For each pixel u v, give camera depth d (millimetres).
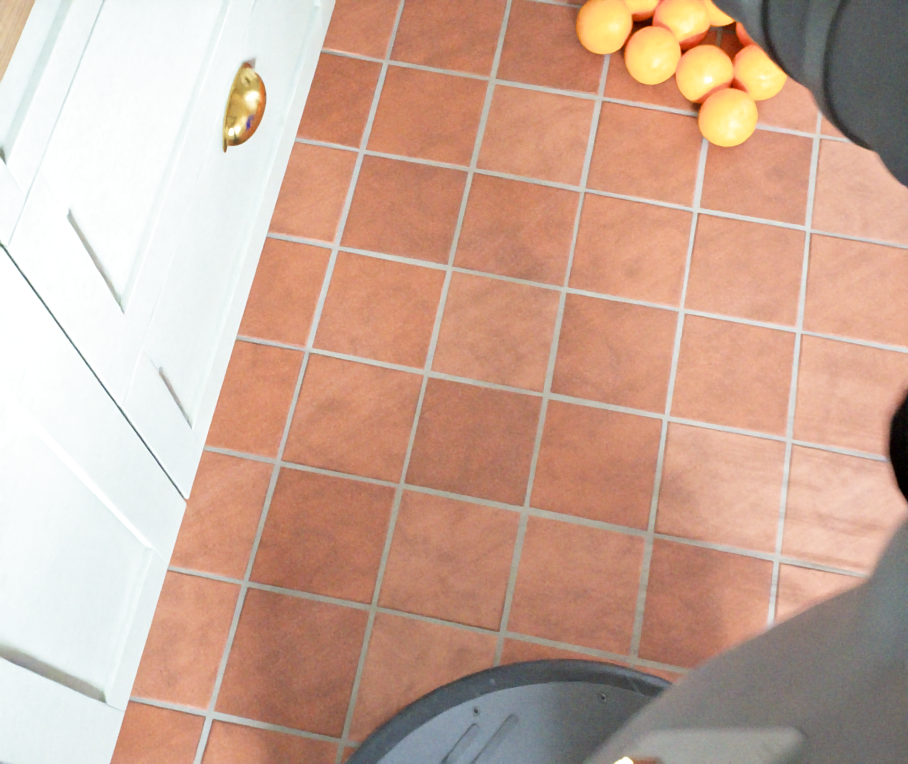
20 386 787
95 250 893
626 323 1520
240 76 1148
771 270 1553
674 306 1532
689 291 1539
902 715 197
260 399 1471
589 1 1631
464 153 1614
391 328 1513
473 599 1380
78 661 1033
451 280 1540
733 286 1543
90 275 872
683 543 1412
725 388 1488
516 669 1097
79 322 868
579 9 1710
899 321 1527
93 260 893
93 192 868
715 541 1413
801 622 331
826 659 266
